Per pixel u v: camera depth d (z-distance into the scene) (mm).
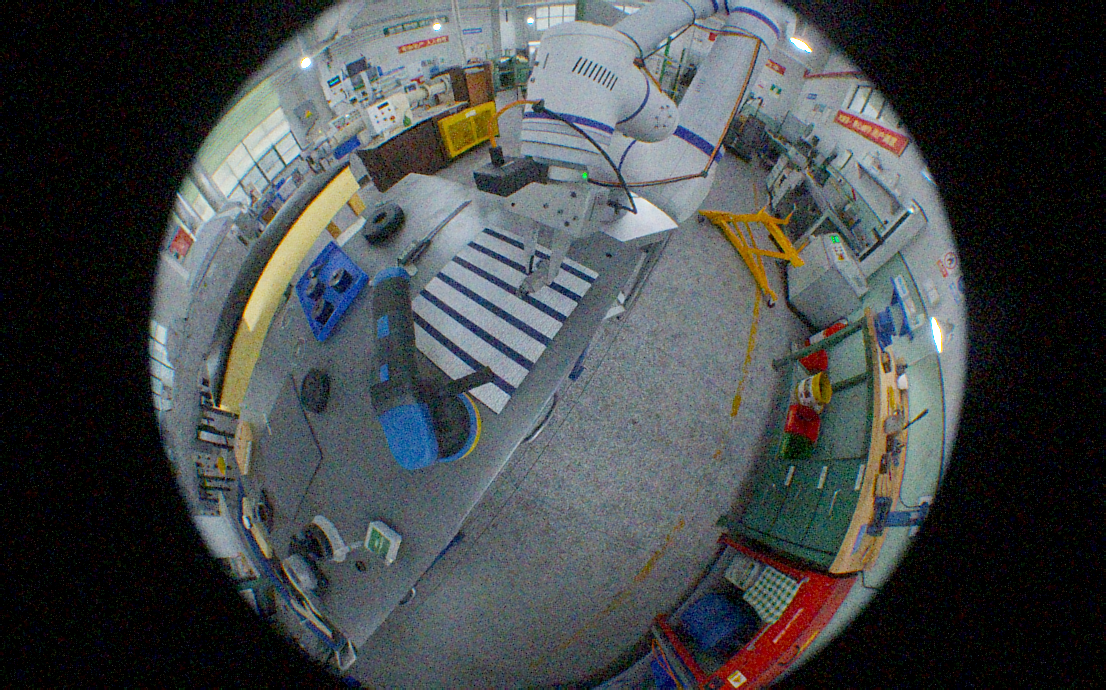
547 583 751
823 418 866
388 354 191
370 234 372
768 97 1907
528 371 302
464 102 1414
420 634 446
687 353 1215
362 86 909
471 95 1380
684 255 1486
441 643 437
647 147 355
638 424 1077
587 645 525
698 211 1577
